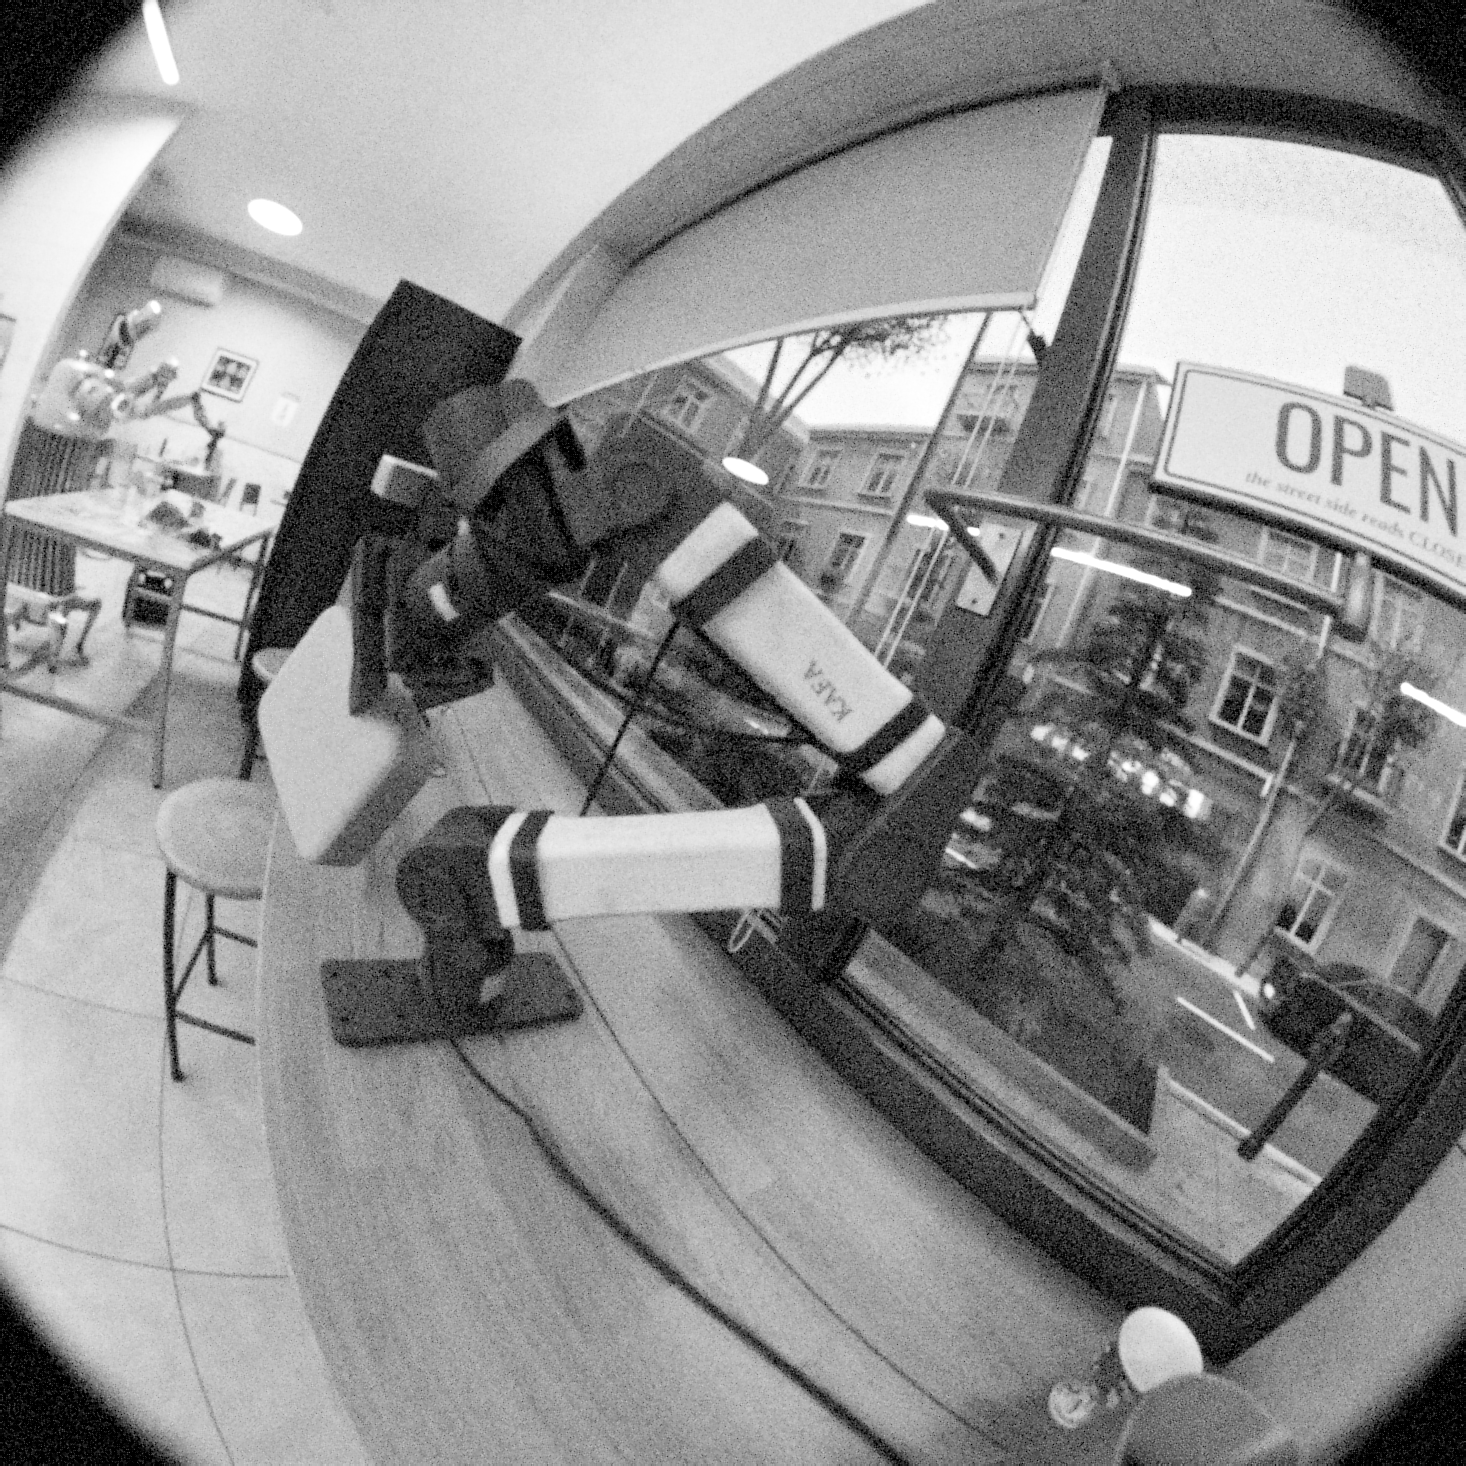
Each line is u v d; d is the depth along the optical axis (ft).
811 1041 1.526
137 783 3.130
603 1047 1.164
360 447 5.063
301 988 0.804
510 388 0.764
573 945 1.506
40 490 2.022
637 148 3.953
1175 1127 5.445
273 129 2.355
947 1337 0.565
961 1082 1.284
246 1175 1.377
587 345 5.166
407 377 5.031
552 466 0.790
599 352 4.651
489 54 2.181
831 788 1.196
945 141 1.866
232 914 2.984
